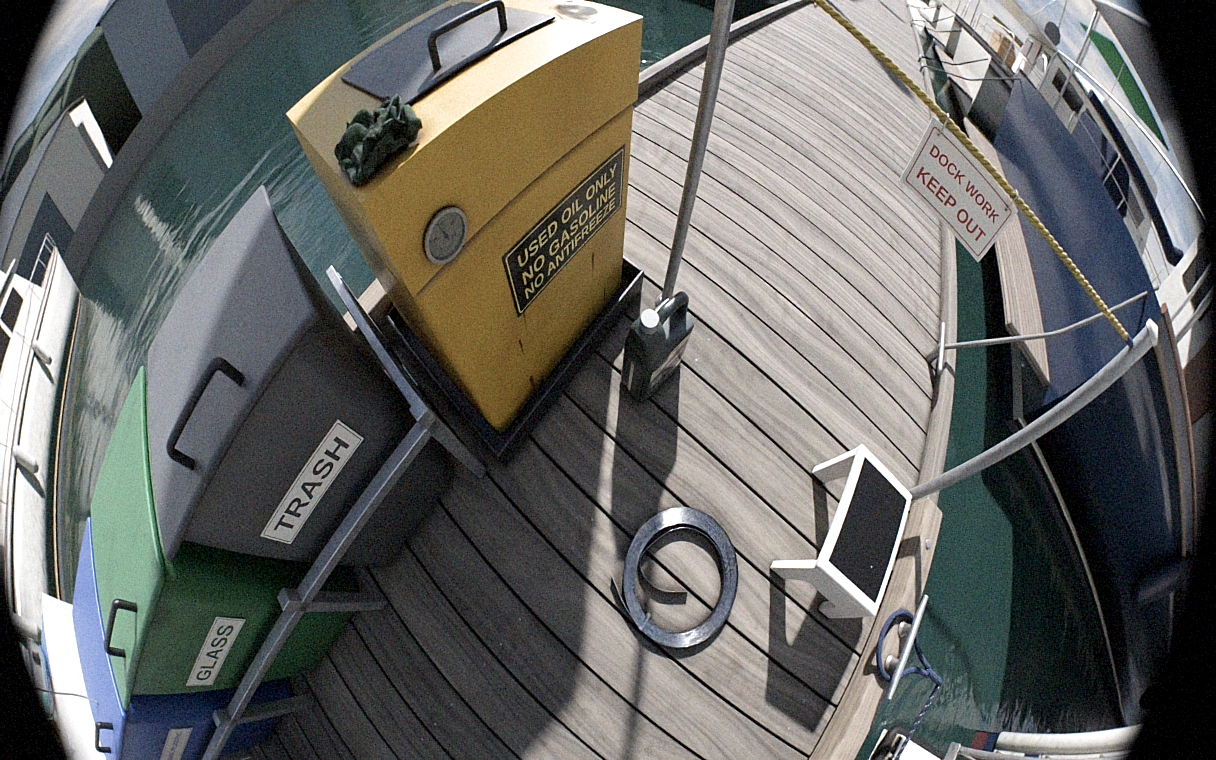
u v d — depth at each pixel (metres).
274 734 0.563
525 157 0.517
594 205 0.760
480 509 0.919
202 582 0.296
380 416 0.575
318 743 0.594
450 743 0.665
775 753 0.639
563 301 0.878
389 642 0.763
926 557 0.696
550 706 0.725
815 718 0.665
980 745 0.576
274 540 0.428
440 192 0.422
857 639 0.741
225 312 0.356
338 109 0.438
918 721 0.522
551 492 0.941
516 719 0.707
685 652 0.776
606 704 0.728
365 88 0.442
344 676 0.703
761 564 0.855
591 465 0.969
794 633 0.773
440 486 0.898
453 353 0.623
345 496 0.568
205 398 0.302
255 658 0.415
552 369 1.032
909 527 0.794
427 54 0.469
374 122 0.360
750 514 0.909
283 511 0.428
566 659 0.775
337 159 0.348
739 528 0.896
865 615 0.604
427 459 0.785
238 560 0.415
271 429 0.362
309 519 0.497
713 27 0.491
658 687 0.742
